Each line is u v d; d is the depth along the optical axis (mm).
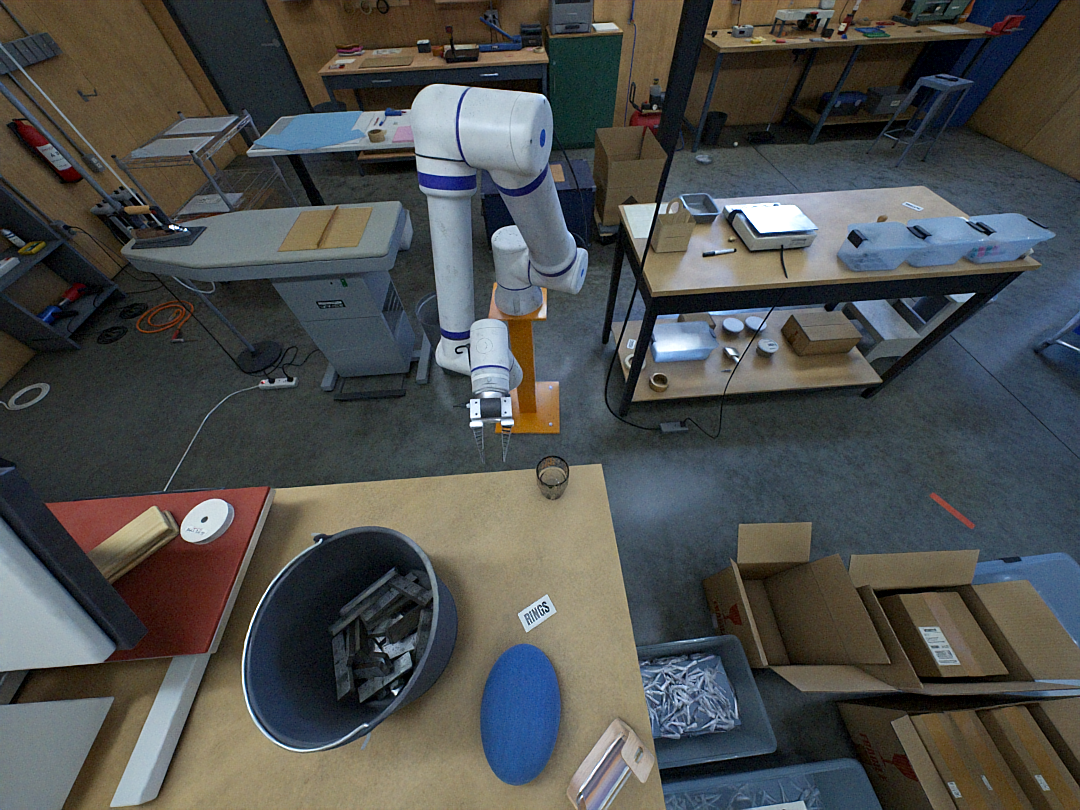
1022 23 3692
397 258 3106
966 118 4347
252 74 3953
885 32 3612
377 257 1561
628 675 736
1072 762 1016
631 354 2137
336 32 3720
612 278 2030
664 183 960
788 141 4299
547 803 635
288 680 605
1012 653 1101
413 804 639
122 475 1970
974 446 1926
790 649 1404
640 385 2030
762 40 3564
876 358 2235
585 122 4097
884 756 1156
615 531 1722
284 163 4344
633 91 3932
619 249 1882
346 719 614
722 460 1921
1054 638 1062
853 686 994
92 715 662
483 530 914
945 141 4173
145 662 772
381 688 688
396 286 2878
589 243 3069
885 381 1991
